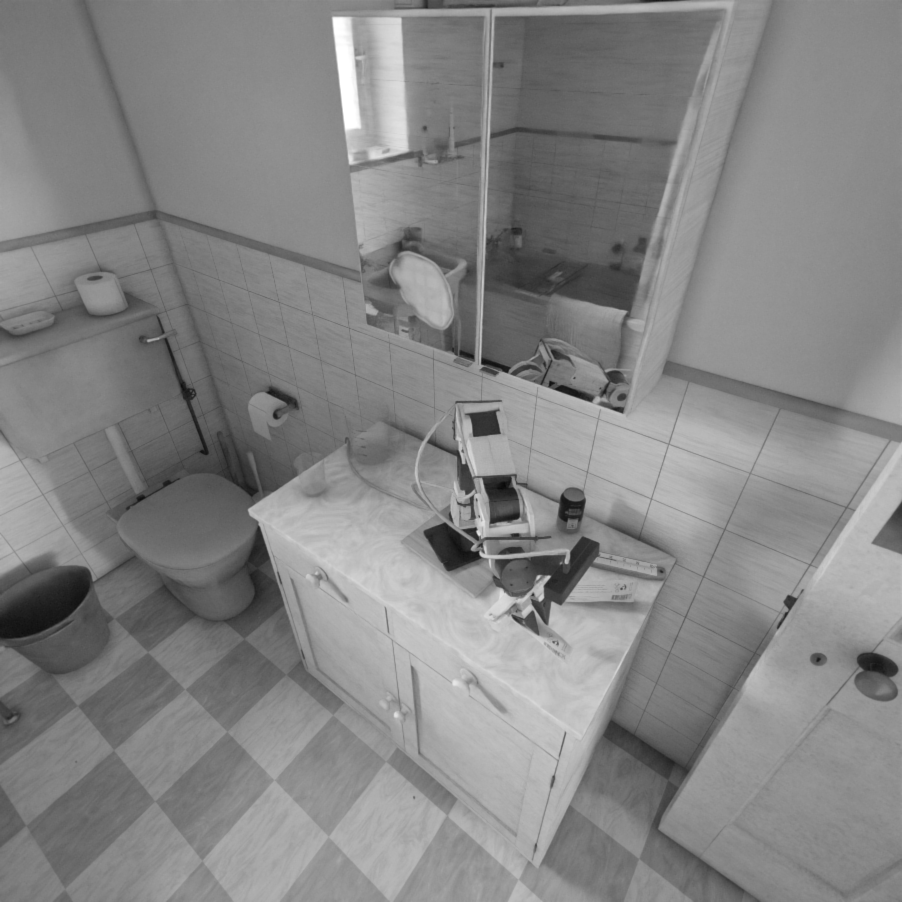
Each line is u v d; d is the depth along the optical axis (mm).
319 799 1544
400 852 1447
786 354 880
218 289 1842
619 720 1685
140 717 1731
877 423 848
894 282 757
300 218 1415
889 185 713
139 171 1750
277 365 1861
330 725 1702
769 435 961
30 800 1560
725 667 1304
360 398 1661
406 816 1509
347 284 1433
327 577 1260
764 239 820
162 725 1710
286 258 1521
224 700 1768
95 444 1954
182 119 1504
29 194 1558
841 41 677
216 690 1795
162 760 1631
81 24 1521
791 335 862
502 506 850
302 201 1379
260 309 1748
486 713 1110
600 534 1252
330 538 1246
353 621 1307
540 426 1272
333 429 1850
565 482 1314
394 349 1450
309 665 1730
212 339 2051
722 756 1169
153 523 1774
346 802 1537
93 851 1463
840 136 717
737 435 995
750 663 1251
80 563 2080
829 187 748
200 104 1430
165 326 1996
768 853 1251
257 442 2276
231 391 2179
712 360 954
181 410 2172
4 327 1586
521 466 1379
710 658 1319
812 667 917
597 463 1224
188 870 1426
